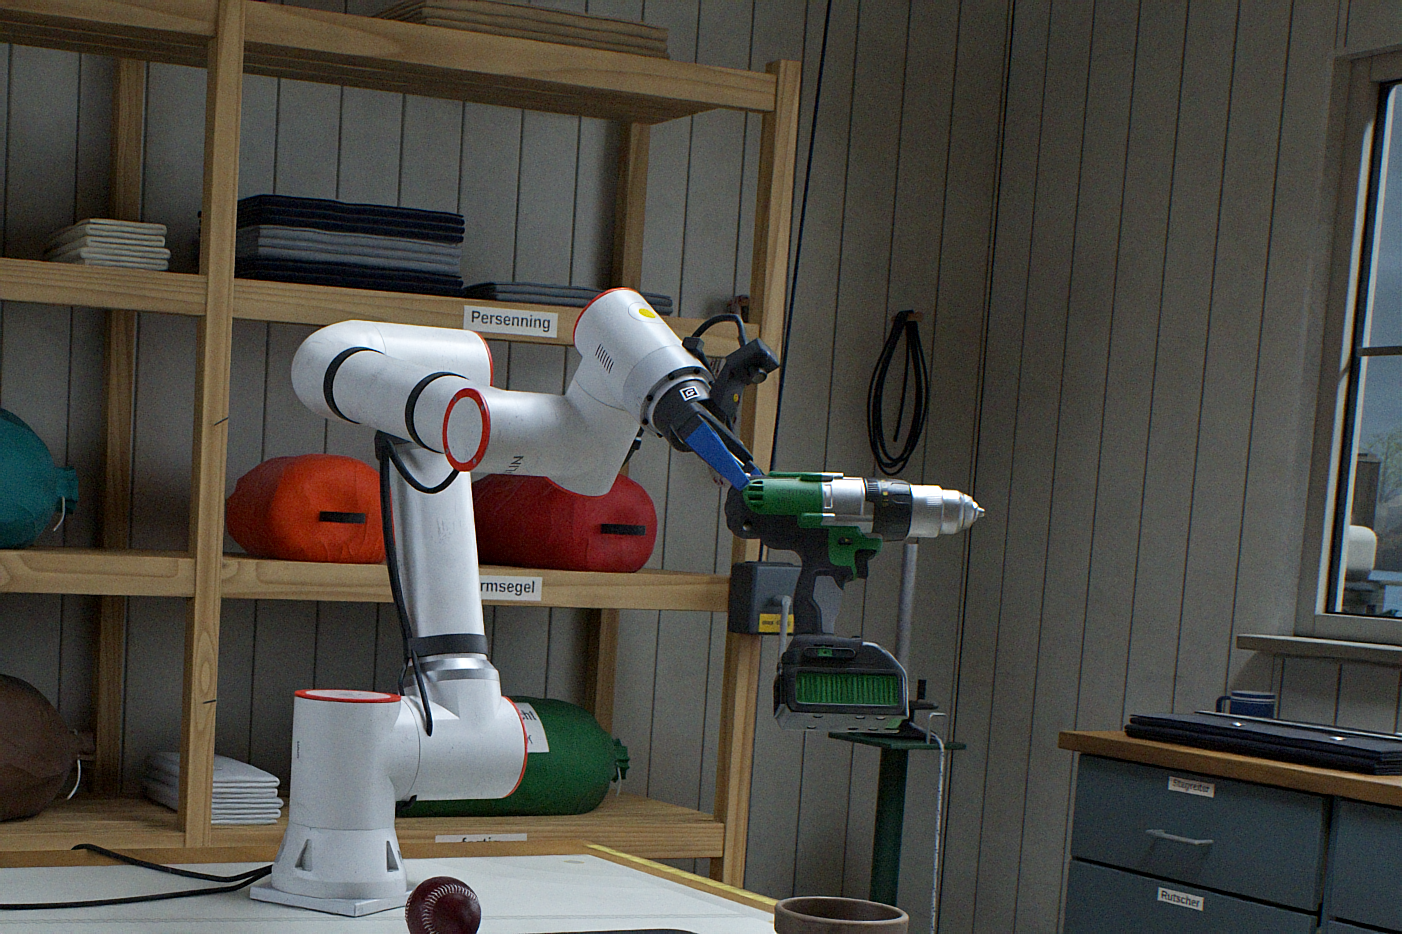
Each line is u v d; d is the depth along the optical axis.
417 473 2.464
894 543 5.301
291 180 4.589
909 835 5.432
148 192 4.474
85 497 4.505
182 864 2.615
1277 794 3.905
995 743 5.306
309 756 2.364
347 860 2.353
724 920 2.415
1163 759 4.124
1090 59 5.006
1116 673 4.940
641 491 4.367
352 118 4.624
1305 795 3.849
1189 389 4.740
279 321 3.987
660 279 4.959
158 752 4.495
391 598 4.144
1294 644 4.387
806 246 5.097
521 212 4.804
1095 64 4.991
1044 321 5.145
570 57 4.143
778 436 5.135
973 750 5.378
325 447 4.698
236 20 3.877
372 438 4.736
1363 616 4.420
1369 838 3.727
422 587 2.452
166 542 4.586
